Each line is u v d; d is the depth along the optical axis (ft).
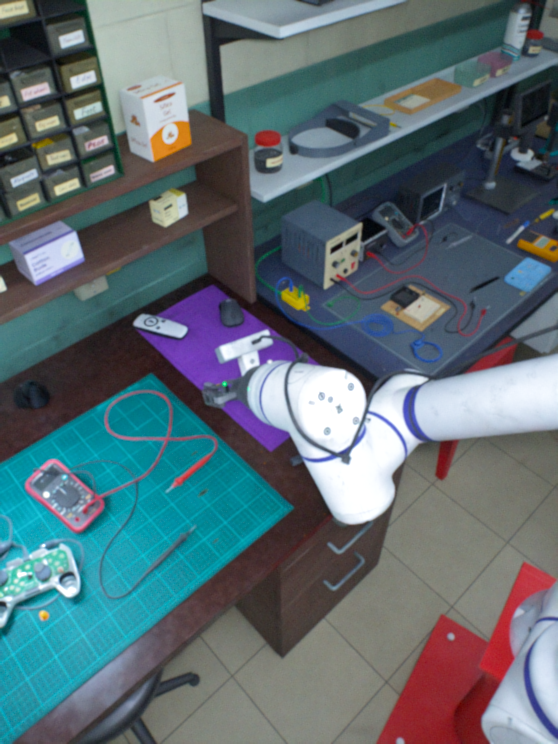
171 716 4.923
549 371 2.071
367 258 5.313
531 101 5.304
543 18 6.742
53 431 4.006
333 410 2.411
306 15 3.491
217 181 4.365
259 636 5.384
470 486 6.484
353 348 4.546
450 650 5.235
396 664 5.197
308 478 3.722
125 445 3.906
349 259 5.046
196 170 4.510
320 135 4.976
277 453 3.860
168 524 3.494
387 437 2.677
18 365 4.388
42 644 3.011
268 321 4.777
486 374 2.354
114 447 3.895
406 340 4.592
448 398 2.469
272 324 4.750
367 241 5.210
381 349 4.535
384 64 5.422
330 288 5.070
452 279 5.130
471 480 6.539
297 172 4.521
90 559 3.341
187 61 3.994
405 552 5.948
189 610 3.142
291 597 4.234
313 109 5.099
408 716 4.867
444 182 5.531
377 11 4.984
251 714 4.929
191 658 5.253
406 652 5.267
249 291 4.852
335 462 2.519
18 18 2.717
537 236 5.453
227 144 3.819
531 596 3.458
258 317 4.813
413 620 5.468
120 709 3.632
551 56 6.352
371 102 5.463
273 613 4.444
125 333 4.695
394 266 5.271
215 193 4.424
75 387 4.291
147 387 4.270
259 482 3.694
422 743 4.725
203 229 4.905
